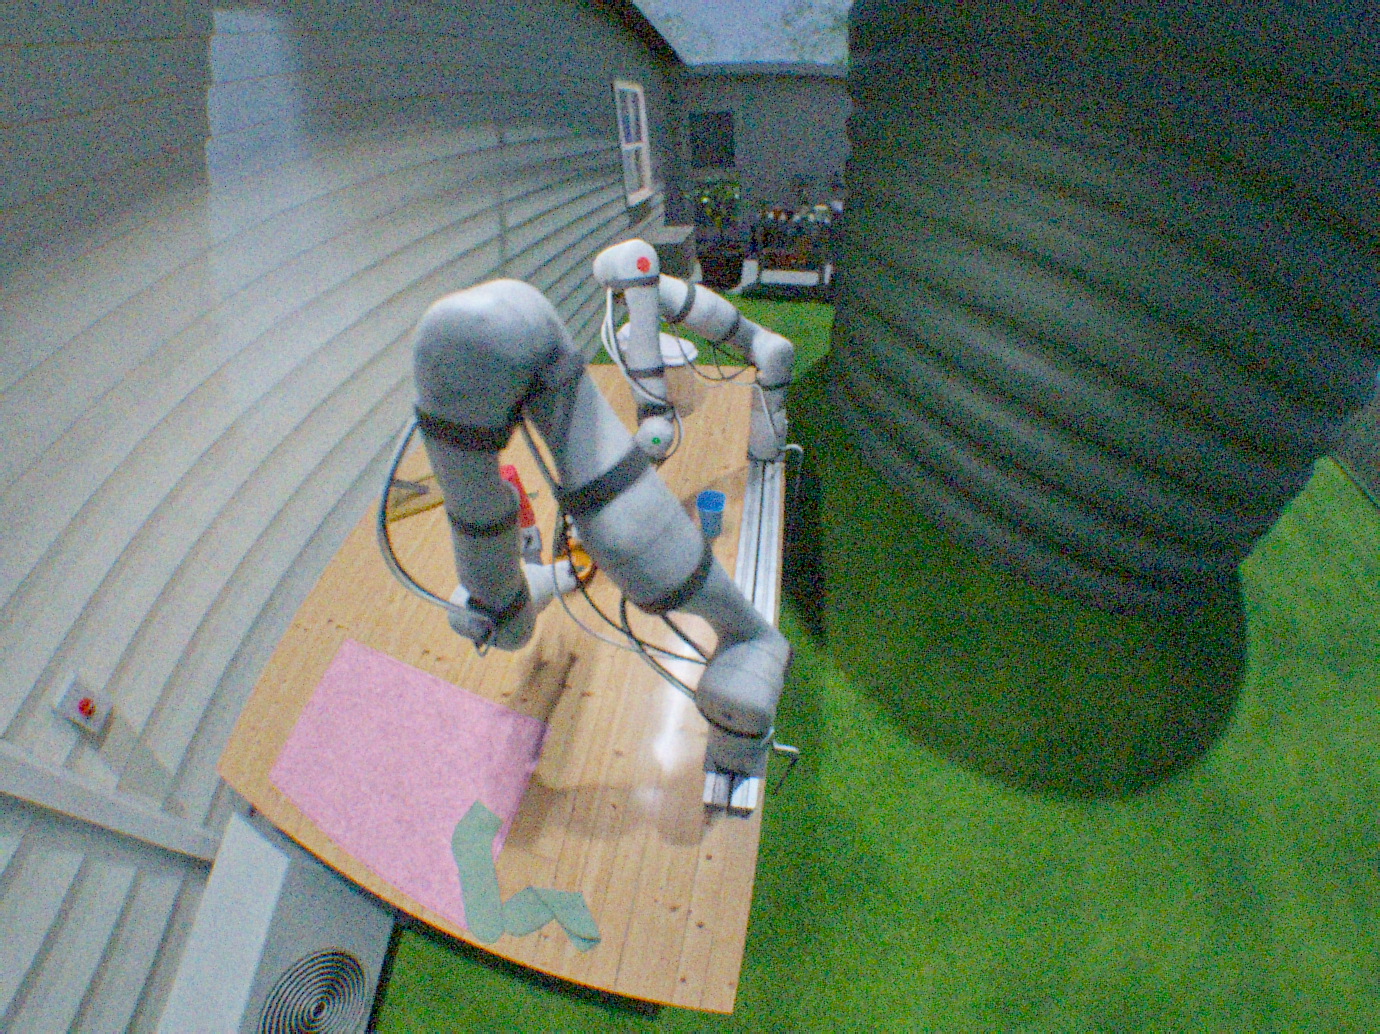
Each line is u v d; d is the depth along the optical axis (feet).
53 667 1.067
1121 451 3.833
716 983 1.510
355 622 3.123
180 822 1.745
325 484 3.998
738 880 1.895
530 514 3.502
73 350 1.173
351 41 2.514
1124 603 4.874
